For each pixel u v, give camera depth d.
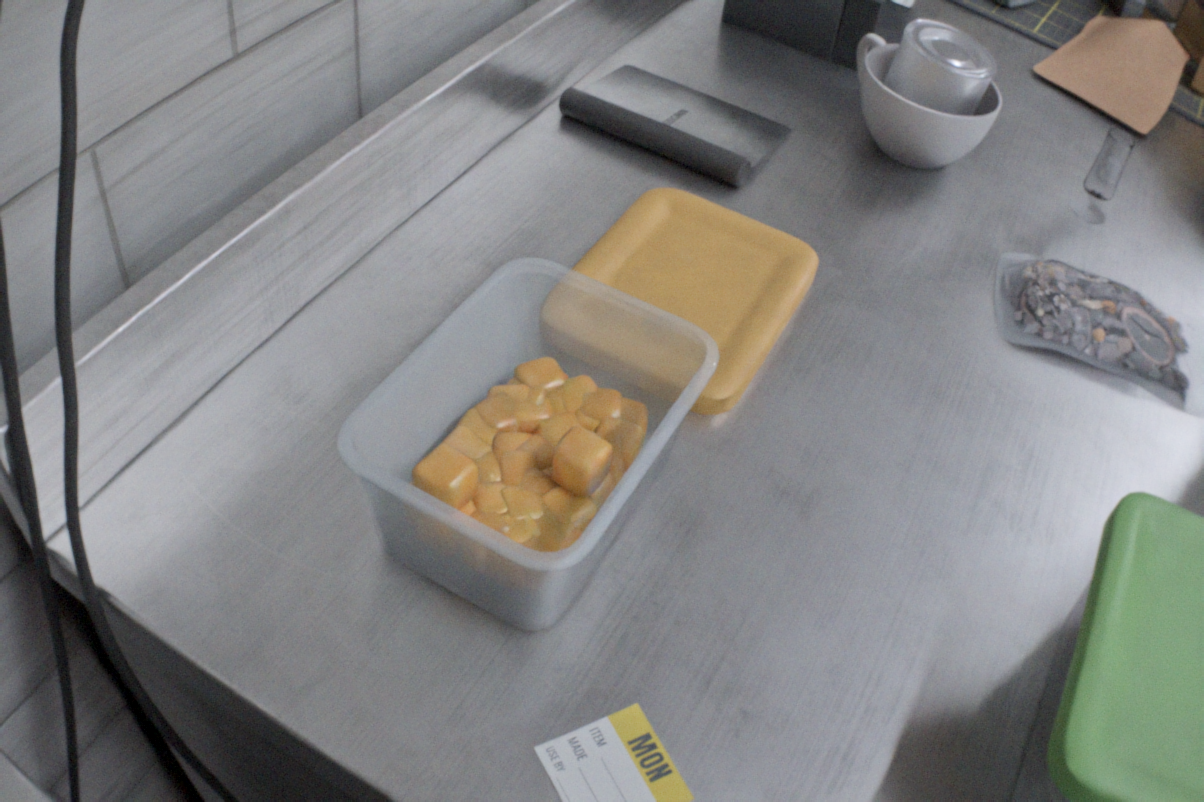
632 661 0.441
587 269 0.600
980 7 0.982
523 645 0.442
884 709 0.432
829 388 0.570
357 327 0.571
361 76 0.610
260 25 0.507
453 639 0.441
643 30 0.854
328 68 0.577
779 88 0.805
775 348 0.589
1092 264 0.684
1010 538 0.505
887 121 0.708
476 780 0.396
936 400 0.571
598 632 0.450
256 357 0.548
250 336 0.541
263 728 0.424
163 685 0.508
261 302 0.537
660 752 0.411
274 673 0.420
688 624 0.457
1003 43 0.932
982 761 0.415
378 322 0.575
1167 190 0.776
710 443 0.534
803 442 0.540
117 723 0.657
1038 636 0.464
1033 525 0.512
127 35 0.428
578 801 0.393
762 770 0.409
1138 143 0.828
